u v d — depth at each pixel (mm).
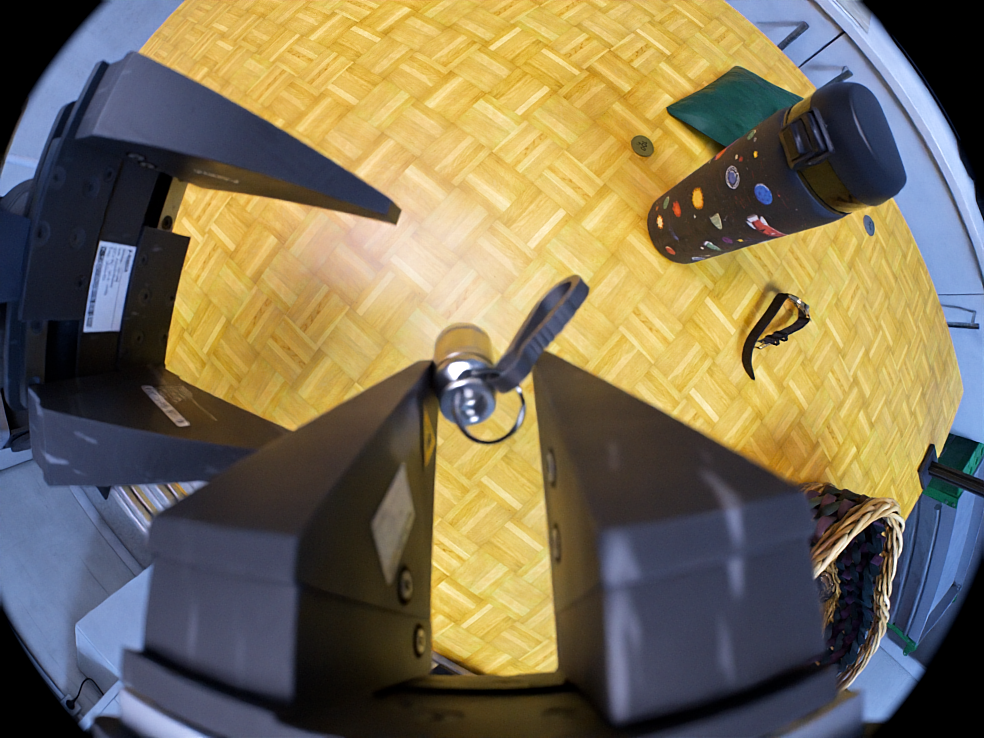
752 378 330
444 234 329
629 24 296
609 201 323
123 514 1281
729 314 332
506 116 315
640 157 317
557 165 320
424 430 100
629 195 322
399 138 319
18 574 625
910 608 556
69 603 799
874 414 340
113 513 1284
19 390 63
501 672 382
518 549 361
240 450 97
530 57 306
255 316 340
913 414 339
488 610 371
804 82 292
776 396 340
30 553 756
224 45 300
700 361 338
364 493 56
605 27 298
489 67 308
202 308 339
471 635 375
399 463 76
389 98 314
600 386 78
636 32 297
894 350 330
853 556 291
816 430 344
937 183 253
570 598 53
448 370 108
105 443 72
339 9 297
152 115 57
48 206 53
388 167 323
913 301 320
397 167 323
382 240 331
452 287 335
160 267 111
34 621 563
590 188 322
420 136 319
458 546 362
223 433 99
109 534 1270
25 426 193
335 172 90
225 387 348
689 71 301
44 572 773
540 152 319
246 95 311
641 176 319
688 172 317
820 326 330
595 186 322
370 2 296
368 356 342
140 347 112
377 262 333
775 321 332
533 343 103
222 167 78
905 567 601
